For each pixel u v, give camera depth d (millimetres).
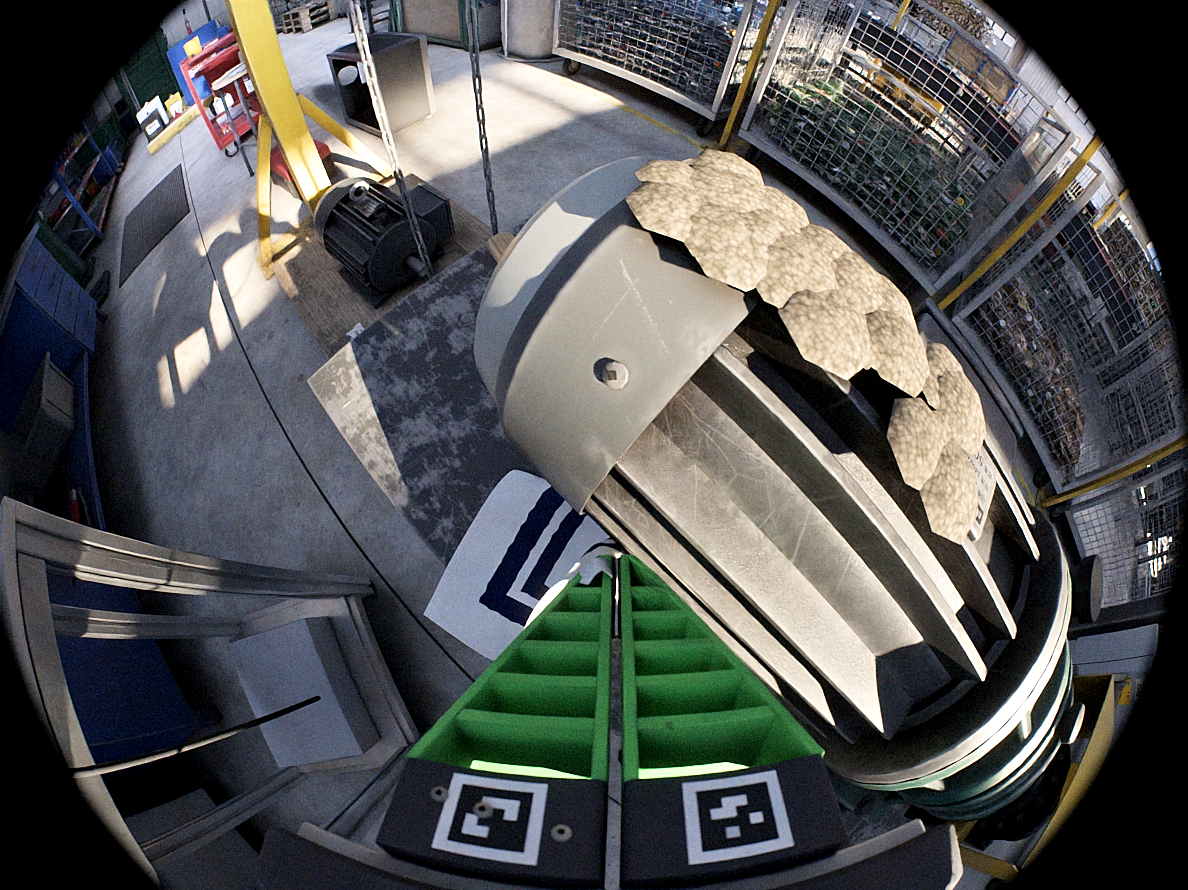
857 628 135
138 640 578
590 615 117
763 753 77
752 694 83
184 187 1338
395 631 878
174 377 1005
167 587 285
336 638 725
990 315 1034
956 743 96
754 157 1405
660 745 78
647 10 1042
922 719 120
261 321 1086
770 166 1493
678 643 102
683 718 77
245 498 926
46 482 605
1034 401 1007
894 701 128
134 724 377
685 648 101
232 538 889
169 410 970
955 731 101
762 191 127
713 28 951
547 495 350
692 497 148
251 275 1141
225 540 885
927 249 1097
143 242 1204
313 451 983
